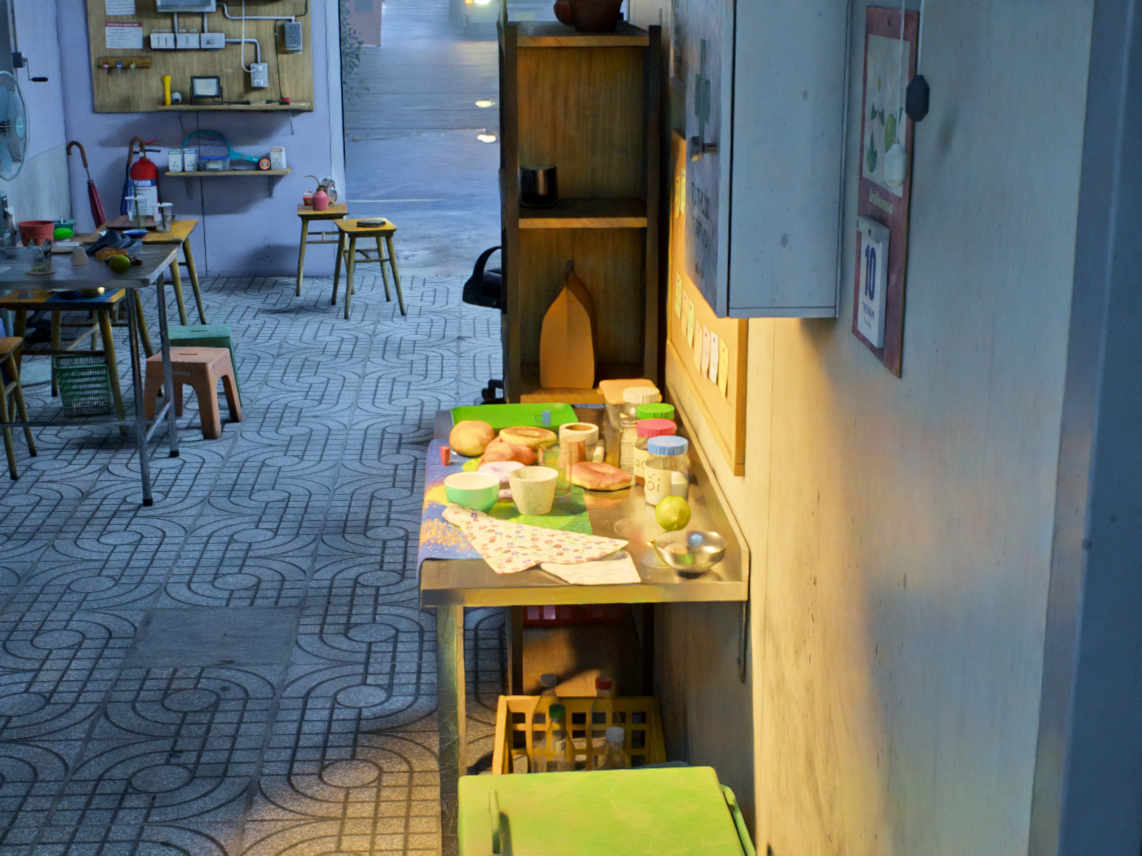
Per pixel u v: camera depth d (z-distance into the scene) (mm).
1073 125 1121
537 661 3994
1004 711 1290
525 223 3473
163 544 5107
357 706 3994
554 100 3695
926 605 1512
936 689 1483
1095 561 1117
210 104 8993
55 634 4426
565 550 2621
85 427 6392
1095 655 1135
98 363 6690
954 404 1412
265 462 5939
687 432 3108
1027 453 1226
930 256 1479
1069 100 1127
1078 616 1129
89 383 6692
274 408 6655
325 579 4814
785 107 1793
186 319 7620
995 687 1312
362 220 8346
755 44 1774
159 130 9193
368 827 3436
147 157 9228
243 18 9005
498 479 2800
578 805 2294
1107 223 1063
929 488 1495
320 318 8327
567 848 2183
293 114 9206
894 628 1631
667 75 3468
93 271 5361
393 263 8325
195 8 8959
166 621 4511
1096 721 1148
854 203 1773
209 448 6112
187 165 9094
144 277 5256
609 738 3222
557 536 2692
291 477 5766
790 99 1791
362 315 8394
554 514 2803
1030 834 1238
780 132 1800
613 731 3227
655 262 3507
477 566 2566
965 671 1393
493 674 4171
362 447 6118
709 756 2992
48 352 6242
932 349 1478
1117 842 1174
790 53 1778
